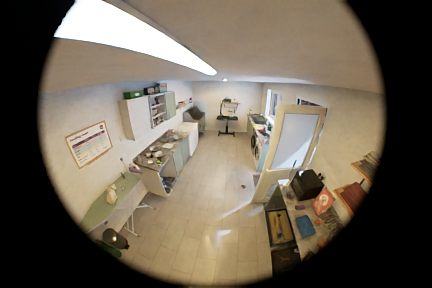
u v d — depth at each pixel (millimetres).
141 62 370
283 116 1187
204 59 429
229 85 4567
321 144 1099
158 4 82
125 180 1199
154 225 1171
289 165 1385
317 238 350
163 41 157
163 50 182
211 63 526
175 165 2219
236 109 4730
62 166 432
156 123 2081
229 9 103
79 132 717
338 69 237
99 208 626
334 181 695
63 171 427
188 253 802
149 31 117
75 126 675
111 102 1221
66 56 97
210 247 921
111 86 1192
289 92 2173
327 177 832
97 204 660
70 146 581
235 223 1325
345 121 713
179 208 1609
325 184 825
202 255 788
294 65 378
